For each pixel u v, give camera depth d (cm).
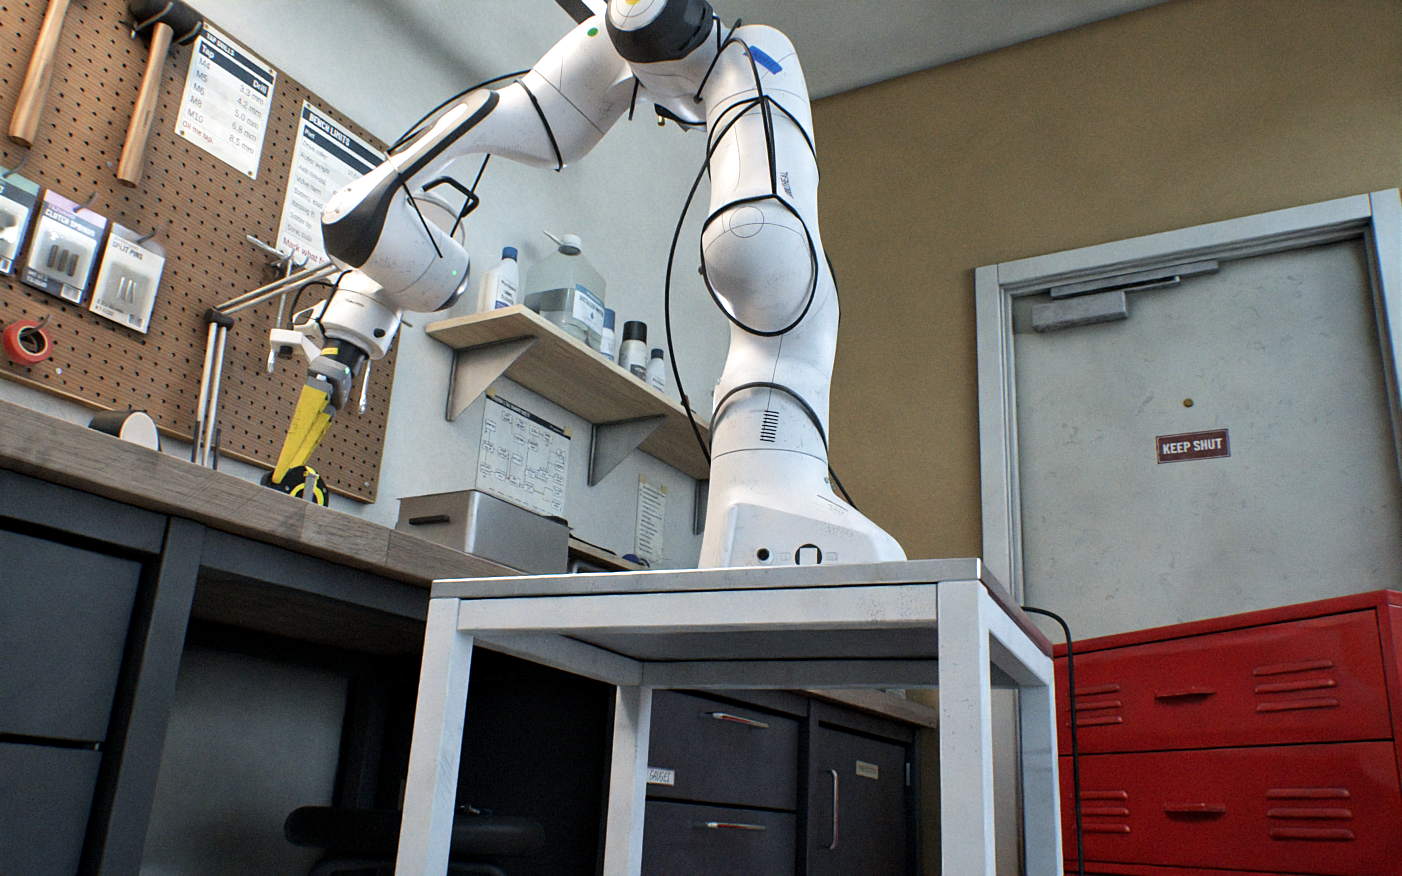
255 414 190.3
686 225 331.0
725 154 117.8
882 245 331.7
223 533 116.1
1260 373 274.8
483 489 240.7
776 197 105.4
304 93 208.1
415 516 195.6
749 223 105.1
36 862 98.1
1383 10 281.6
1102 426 289.6
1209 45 301.1
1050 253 305.2
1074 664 231.6
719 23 120.3
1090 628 276.1
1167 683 209.8
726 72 121.0
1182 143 296.5
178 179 183.0
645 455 297.2
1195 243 285.2
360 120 222.9
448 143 130.3
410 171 130.2
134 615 108.9
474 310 245.4
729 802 199.3
